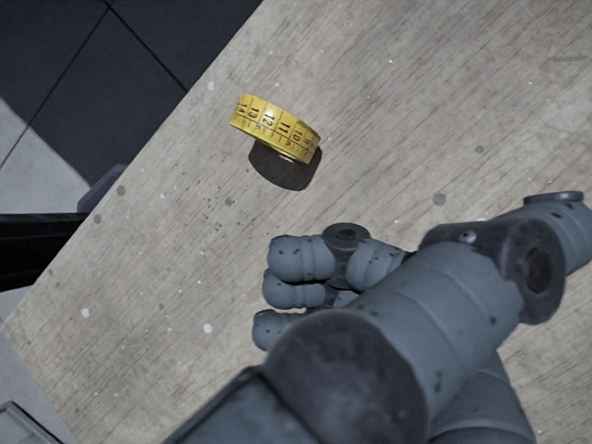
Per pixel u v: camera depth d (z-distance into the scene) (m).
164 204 0.269
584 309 0.196
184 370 0.274
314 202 0.236
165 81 1.230
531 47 0.195
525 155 0.199
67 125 1.365
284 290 0.097
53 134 1.388
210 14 1.165
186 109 0.258
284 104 0.237
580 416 0.200
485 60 0.202
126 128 1.289
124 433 0.295
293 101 0.235
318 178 0.234
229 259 0.256
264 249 0.248
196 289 0.266
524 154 0.200
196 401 0.273
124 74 1.276
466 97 0.206
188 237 0.265
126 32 1.261
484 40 0.201
